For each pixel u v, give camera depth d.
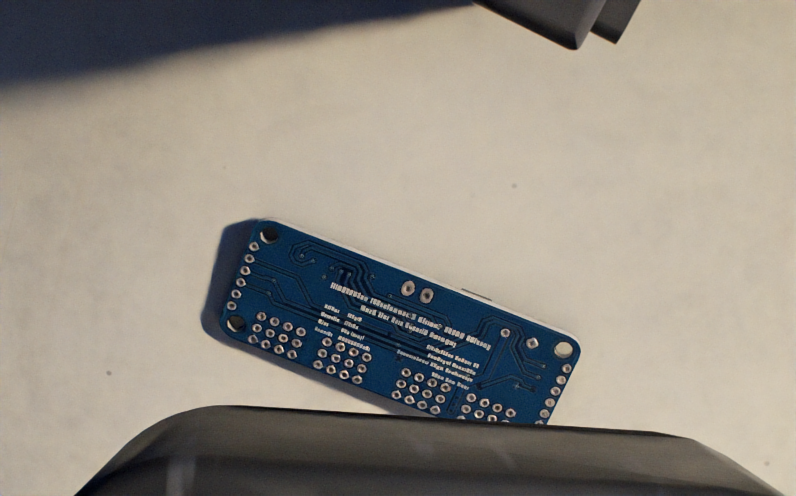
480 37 0.289
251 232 0.308
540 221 0.303
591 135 0.295
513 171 0.299
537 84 0.292
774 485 0.321
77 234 0.311
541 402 0.313
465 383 0.313
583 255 0.305
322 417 0.110
